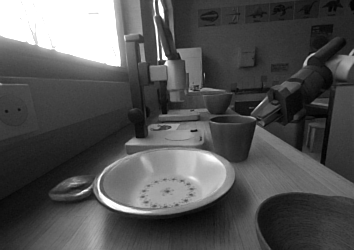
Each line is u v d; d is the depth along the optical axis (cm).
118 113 85.1
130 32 134.0
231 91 474.4
